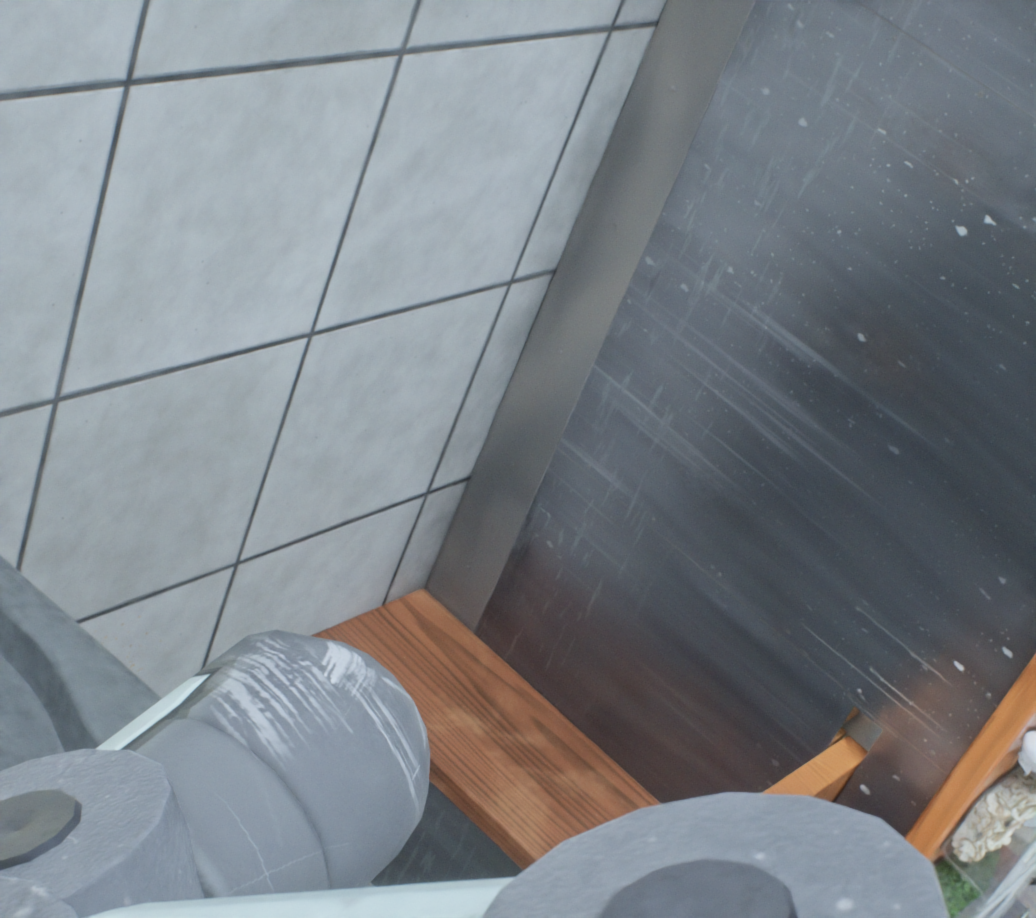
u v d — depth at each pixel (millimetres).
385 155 2216
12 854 102
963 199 2261
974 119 2220
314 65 2012
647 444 2695
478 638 3045
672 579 2745
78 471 2183
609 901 66
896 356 2387
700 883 65
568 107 2443
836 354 2444
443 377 2675
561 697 2970
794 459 2539
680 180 2517
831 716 2635
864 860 65
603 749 2945
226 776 110
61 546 2258
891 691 2554
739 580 2664
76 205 1885
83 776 110
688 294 2567
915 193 2300
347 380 2489
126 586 2424
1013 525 2355
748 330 2521
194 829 108
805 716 2665
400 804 119
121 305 2041
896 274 2351
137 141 1888
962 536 2408
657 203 2550
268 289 2221
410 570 3017
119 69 1803
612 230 2614
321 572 2796
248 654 121
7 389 1994
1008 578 2383
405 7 2060
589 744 2943
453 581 3043
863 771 2629
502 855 3179
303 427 2486
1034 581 2361
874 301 2383
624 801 2871
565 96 2420
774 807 69
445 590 3061
